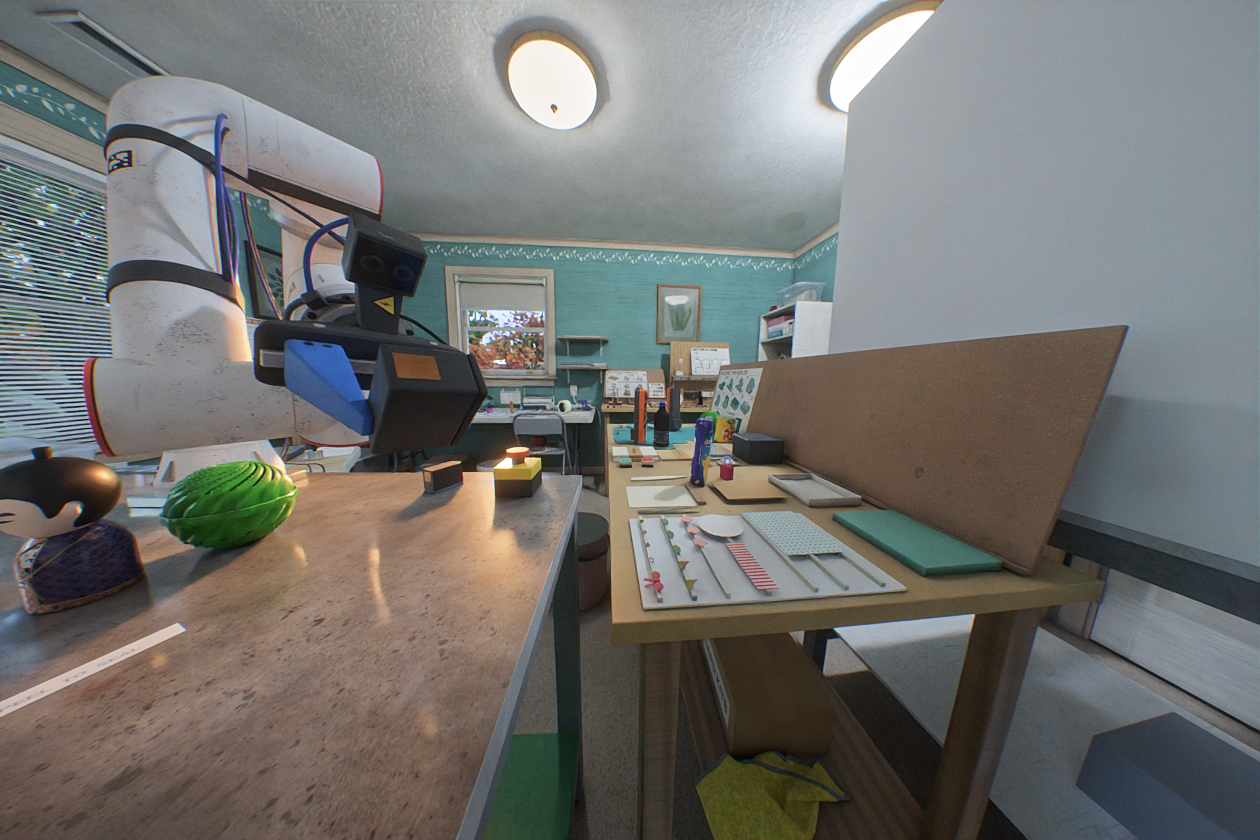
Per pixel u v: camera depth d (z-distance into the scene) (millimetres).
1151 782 450
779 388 993
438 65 1168
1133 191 350
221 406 234
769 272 2974
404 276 212
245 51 1078
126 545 267
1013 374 416
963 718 439
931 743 794
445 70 1190
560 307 2843
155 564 302
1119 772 484
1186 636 892
